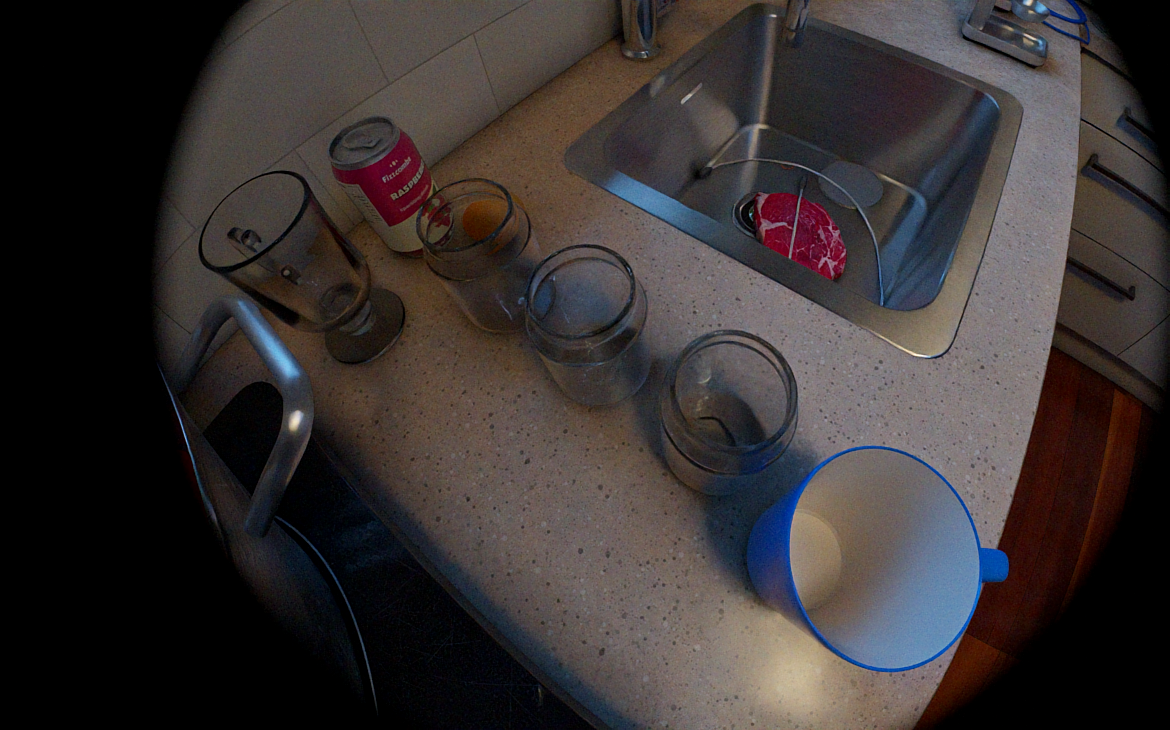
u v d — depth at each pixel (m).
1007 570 0.184
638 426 0.312
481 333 0.353
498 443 0.306
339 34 0.317
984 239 0.395
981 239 0.395
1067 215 0.415
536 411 0.318
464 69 0.432
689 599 0.254
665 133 0.567
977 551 0.173
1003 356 0.334
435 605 0.201
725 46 0.589
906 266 0.582
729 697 0.225
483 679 0.184
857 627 0.202
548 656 0.237
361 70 0.347
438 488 0.289
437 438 0.308
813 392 0.323
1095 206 0.909
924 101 0.583
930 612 0.177
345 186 0.311
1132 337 1.039
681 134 0.603
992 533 0.266
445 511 0.281
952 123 0.578
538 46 0.495
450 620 0.198
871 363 0.334
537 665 0.235
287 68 0.296
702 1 0.650
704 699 0.225
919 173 0.658
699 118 0.624
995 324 0.350
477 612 0.227
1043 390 1.226
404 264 0.391
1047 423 1.172
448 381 0.331
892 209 0.662
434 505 0.283
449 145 0.464
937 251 0.447
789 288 0.371
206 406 0.316
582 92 0.524
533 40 0.484
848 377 0.329
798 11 0.408
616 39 0.590
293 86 0.307
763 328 0.352
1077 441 1.137
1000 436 0.301
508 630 0.244
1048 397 1.214
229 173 0.295
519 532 0.275
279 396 0.259
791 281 0.373
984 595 0.949
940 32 0.610
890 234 0.636
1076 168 0.455
